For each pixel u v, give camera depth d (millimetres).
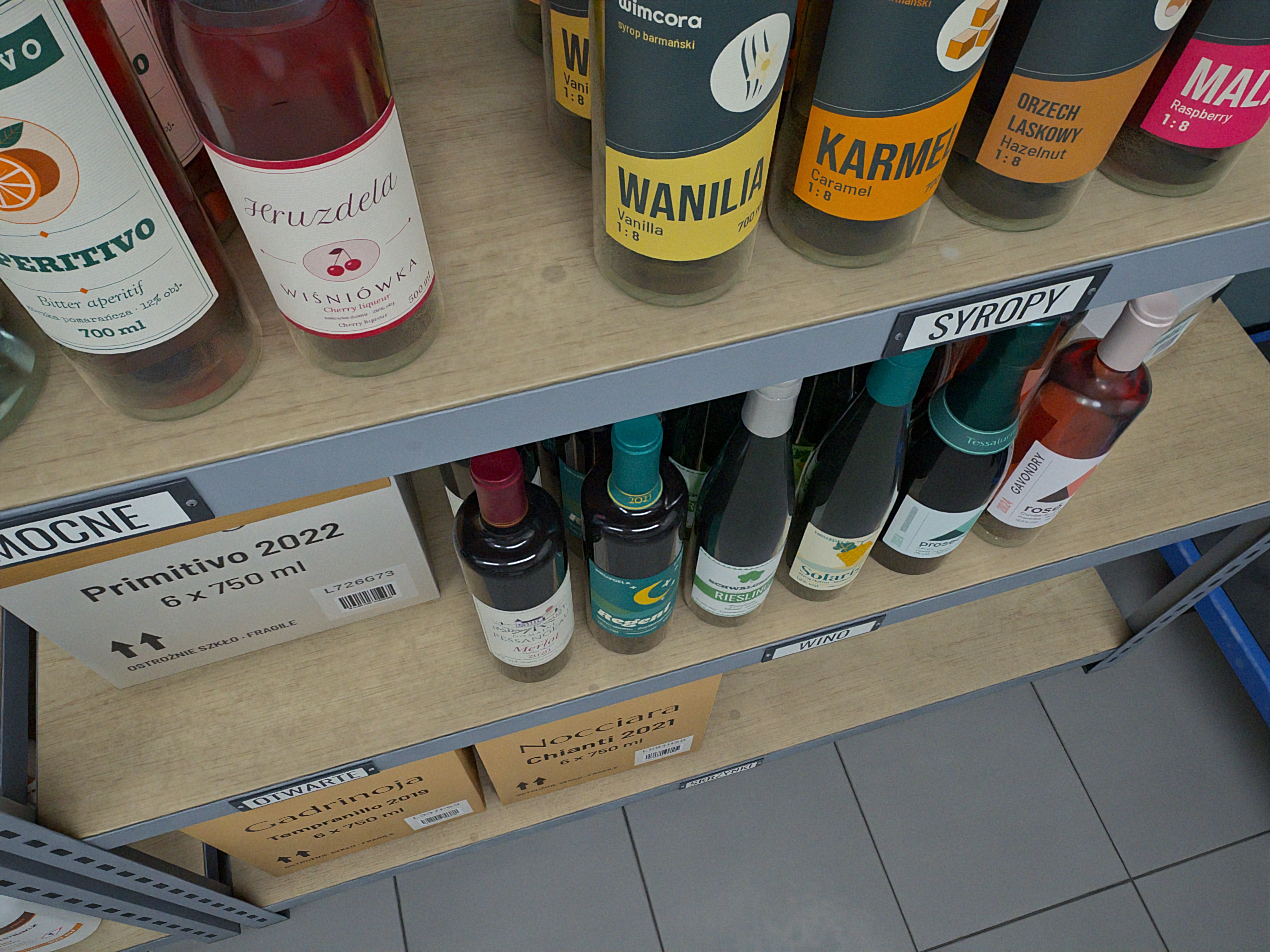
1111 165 496
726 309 443
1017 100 412
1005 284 458
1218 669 1410
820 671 1291
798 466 813
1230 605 1280
